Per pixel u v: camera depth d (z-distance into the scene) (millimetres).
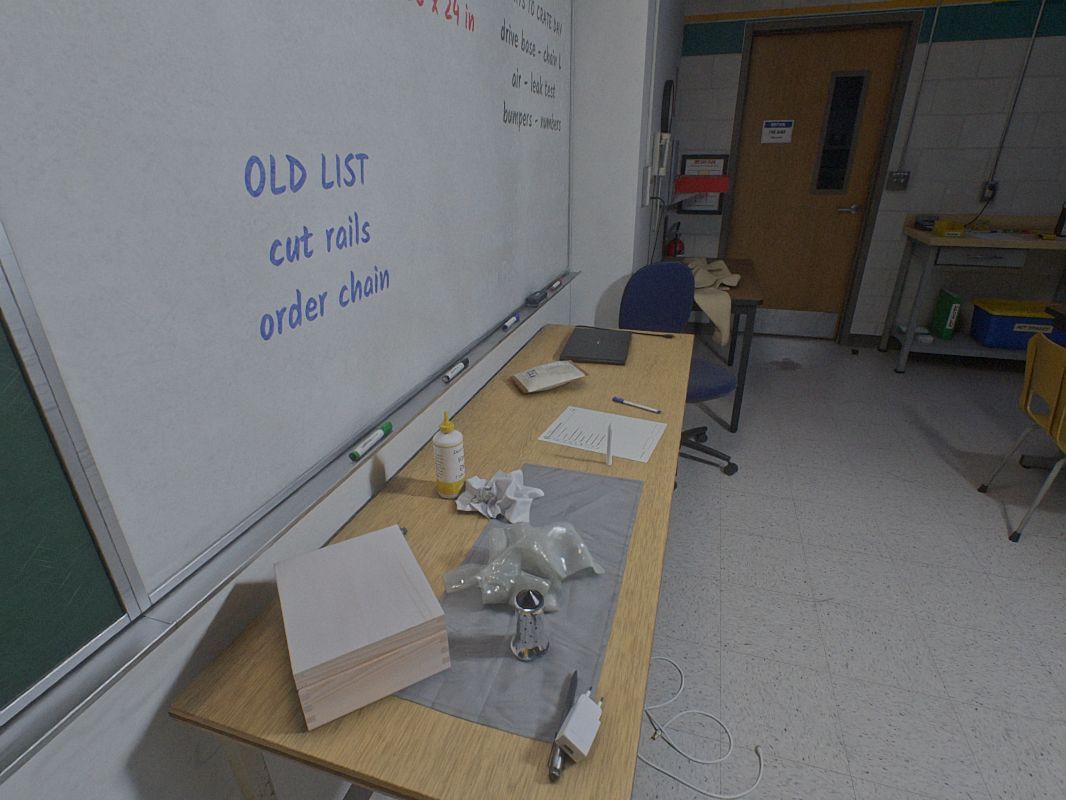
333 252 949
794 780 1327
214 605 802
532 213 1976
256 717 702
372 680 704
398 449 1269
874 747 1397
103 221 583
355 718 700
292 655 667
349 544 856
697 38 3766
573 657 780
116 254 600
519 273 1913
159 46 619
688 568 2008
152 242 637
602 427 1431
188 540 730
